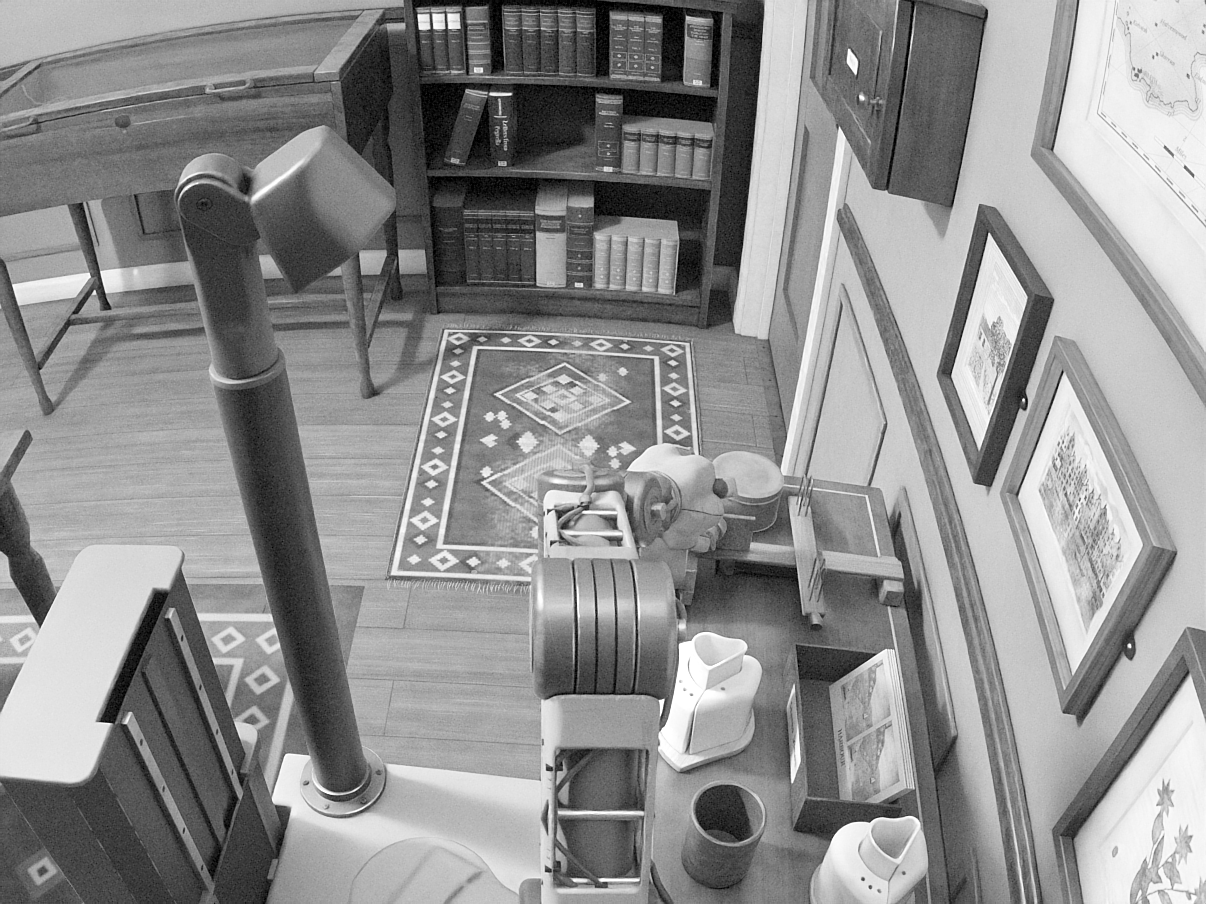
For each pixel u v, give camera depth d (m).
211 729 0.890
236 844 0.992
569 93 2.325
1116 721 0.724
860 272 1.373
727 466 1.254
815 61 1.834
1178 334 0.526
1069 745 0.814
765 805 1.098
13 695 0.729
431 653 2.235
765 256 2.497
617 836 0.781
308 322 2.864
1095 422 0.683
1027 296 0.776
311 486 2.503
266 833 1.077
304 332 2.839
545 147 2.456
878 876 0.956
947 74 0.811
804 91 1.955
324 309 2.895
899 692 1.062
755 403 2.597
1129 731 0.667
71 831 0.752
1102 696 0.749
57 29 2.142
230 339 0.644
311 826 1.130
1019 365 0.836
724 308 2.826
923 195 0.973
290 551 0.822
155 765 0.784
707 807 1.042
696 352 2.713
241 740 1.006
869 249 1.361
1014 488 0.885
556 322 2.800
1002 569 0.962
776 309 2.588
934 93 0.840
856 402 1.523
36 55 2.221
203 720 0.879
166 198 2.748
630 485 0.898
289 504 0.781
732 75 2.206
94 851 0.774
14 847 2.072
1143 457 0.644
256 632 2.286
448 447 2.537
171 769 0.828
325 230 0.554
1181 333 0.522
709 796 1.025
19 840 2.079
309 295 2.658
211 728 0.888
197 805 0.895
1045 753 0.866
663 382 2.638
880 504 1.303
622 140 2.267
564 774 0.765
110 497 2.544
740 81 2.219
